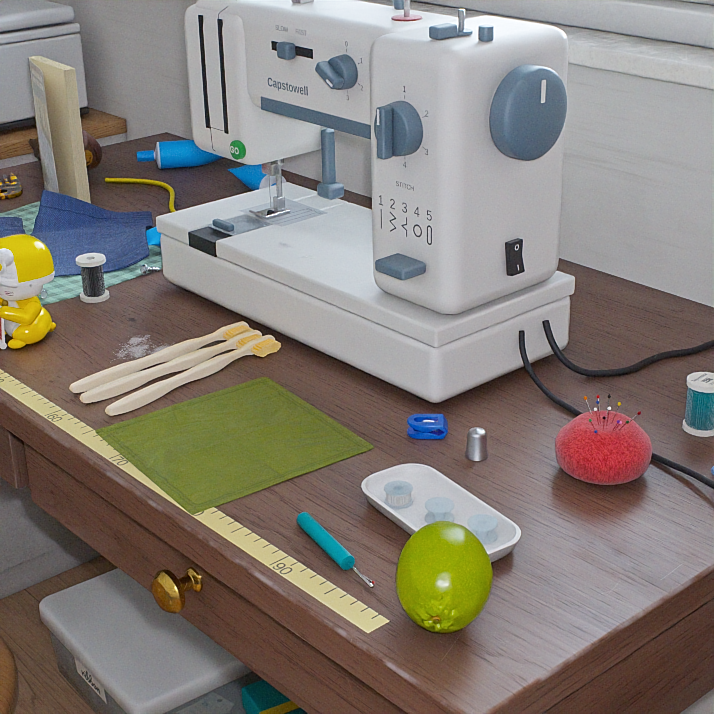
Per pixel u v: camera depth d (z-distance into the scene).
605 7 1.303
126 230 1.477
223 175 1.687
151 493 0.949
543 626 0.793
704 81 1.159
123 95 1.965
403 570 0.773
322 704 0.895
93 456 1.002
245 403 1.078
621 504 0.921
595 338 1.187
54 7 1.901
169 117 1.886
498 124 0.975
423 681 0.748
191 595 0.999
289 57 1.103
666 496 0.930
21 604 2.100
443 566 0.758
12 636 2.023
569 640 0.780
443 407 1.066
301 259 1.175
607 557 0.860
